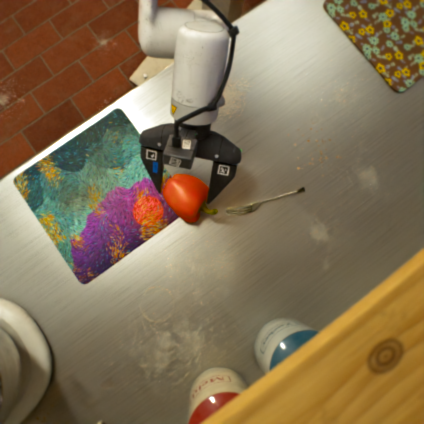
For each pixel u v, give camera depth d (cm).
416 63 81.8
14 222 77.4
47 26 176.9
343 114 80.6
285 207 77.7
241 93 81.3
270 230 77.0
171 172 78.8
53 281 75.7
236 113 80.7
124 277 75.7
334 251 76.4
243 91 81.4
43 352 70.6
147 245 76.6
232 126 80.2
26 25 177.0
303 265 76.0
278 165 79.0
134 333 74.2
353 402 25.3
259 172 78.8
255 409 25.3
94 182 78.4
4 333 62.9
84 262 76.0
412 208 77.6
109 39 175.7
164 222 77.2
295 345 58.5
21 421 69.5
